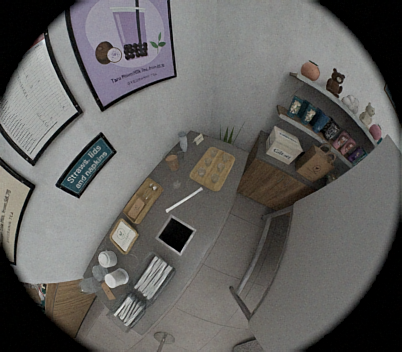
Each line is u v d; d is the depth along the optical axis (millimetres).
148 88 362
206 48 464
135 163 518
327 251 198
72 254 208
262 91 666
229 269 954
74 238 235
